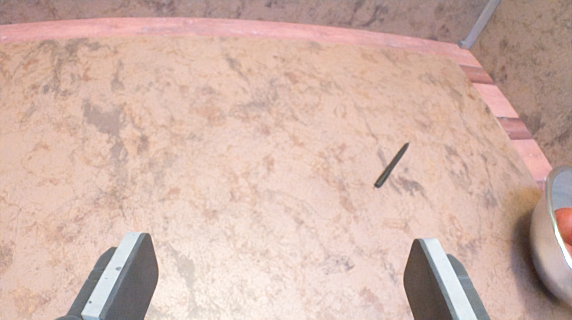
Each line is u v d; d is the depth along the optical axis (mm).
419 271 103
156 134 501
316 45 732
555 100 676
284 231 456
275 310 391
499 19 804
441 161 607
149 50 607
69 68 540
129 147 477
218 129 533
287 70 657
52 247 368
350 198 512
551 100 686
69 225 389
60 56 552
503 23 793
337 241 465
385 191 535
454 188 575
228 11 706
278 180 502
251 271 414
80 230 390
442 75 791
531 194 620
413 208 528
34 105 478
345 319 402
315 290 417
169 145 495
